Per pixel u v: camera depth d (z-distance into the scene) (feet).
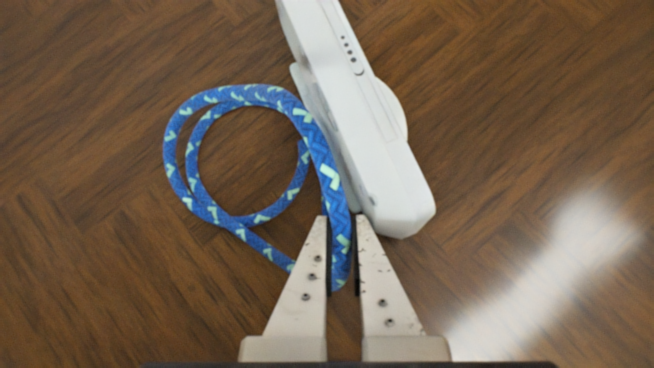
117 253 0.994
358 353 0.908
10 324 0.970
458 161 0.996
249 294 0.952
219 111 1.041
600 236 0.935
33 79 1.121
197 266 0.975
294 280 0.494
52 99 1.103
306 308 0.459
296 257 0.966
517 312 0.908
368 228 0.566
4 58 1.143
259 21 1.121
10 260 1.006
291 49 1.011
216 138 1.048
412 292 0.931
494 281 0.926
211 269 0.971
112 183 1.037
